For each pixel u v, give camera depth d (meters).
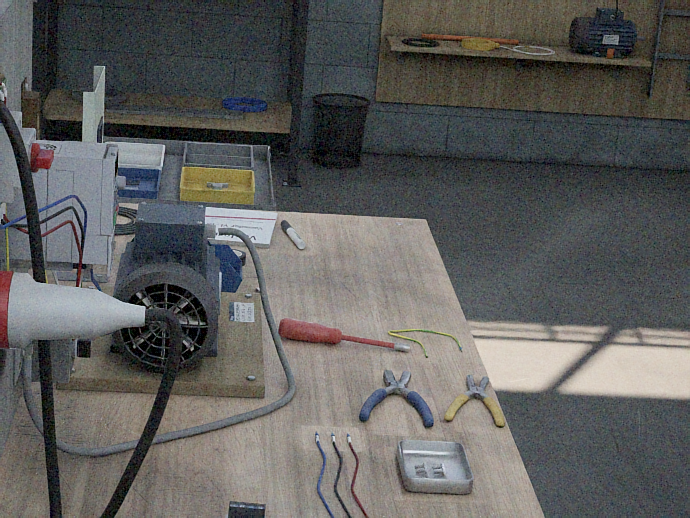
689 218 6.813
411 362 2.515
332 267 2.936
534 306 5.577
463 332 2.662
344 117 7.322
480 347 5.154
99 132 2.832
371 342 2.556
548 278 5.887
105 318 1.457
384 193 6.824
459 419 2.316
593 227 6.571
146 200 3.411
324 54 7.312
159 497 2.011
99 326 1.457
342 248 3.050
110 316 1.459
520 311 5.515
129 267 2.360
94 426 2.198
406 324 2.678
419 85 7.367
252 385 2.326
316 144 7.185
